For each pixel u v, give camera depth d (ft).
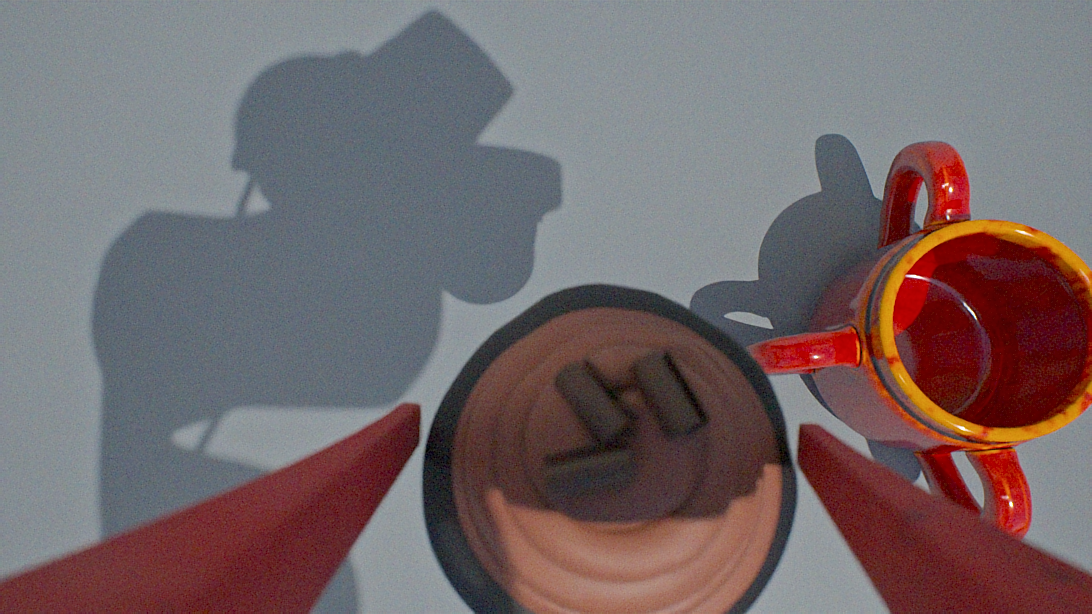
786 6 1.364
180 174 1.419
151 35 1.471
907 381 0.941
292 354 1.345
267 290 1.368
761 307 1.284
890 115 1.316
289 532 0.264
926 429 0.976
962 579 0.240
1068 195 1.267
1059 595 0.218
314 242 1.374
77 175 1.438
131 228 1.411
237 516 0.258
